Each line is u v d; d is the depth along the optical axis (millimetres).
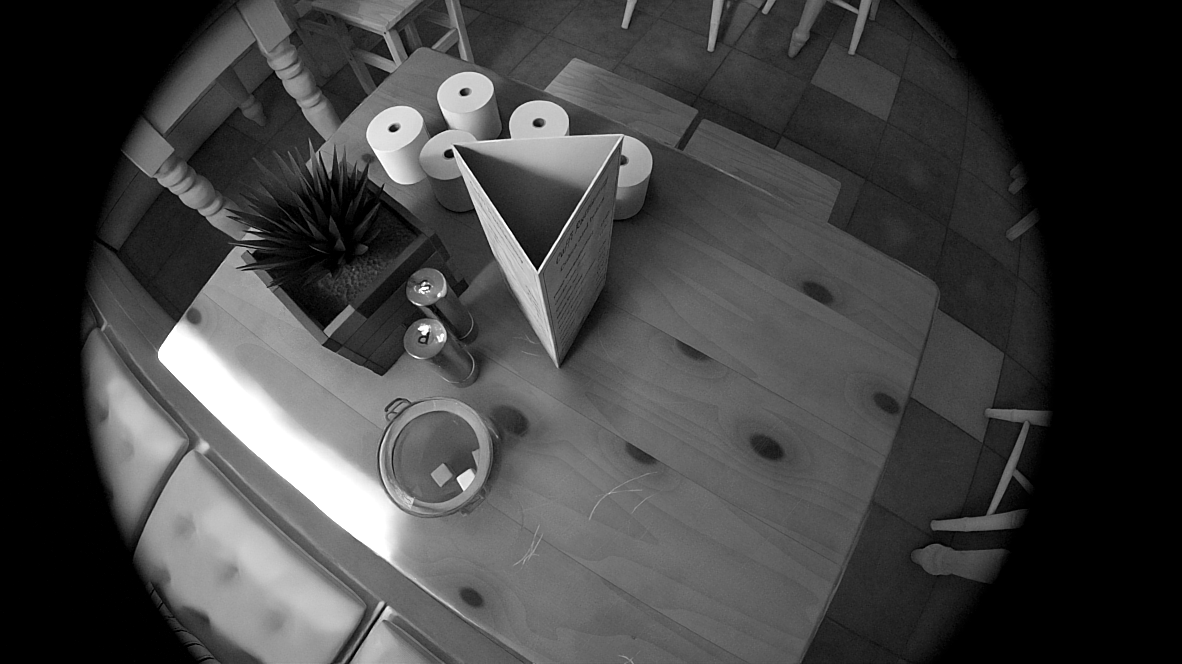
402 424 323
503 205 309
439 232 472
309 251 303
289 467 399
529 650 348
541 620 356
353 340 350
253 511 634
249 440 409
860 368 413
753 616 350
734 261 451
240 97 1367
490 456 309
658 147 498
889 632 965
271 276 341
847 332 425
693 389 412
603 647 348
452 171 427
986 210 1332
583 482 389
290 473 397
